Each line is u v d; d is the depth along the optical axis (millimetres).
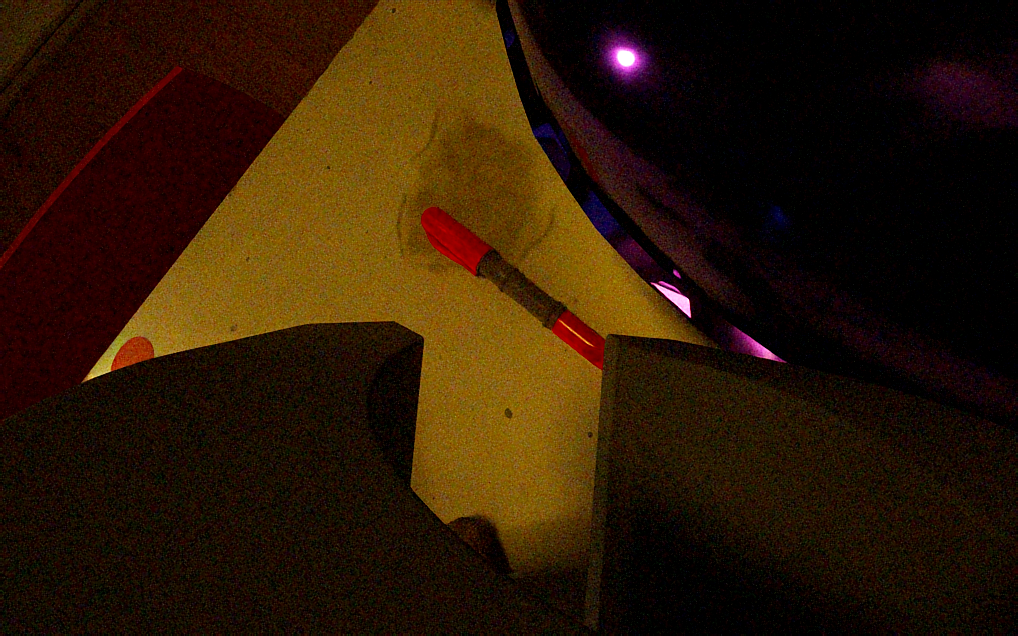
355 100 335
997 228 79
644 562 65
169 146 432
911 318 92
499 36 319
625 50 116
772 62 93
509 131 294
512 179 282
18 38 1467
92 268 431
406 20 346
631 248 156
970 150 78
